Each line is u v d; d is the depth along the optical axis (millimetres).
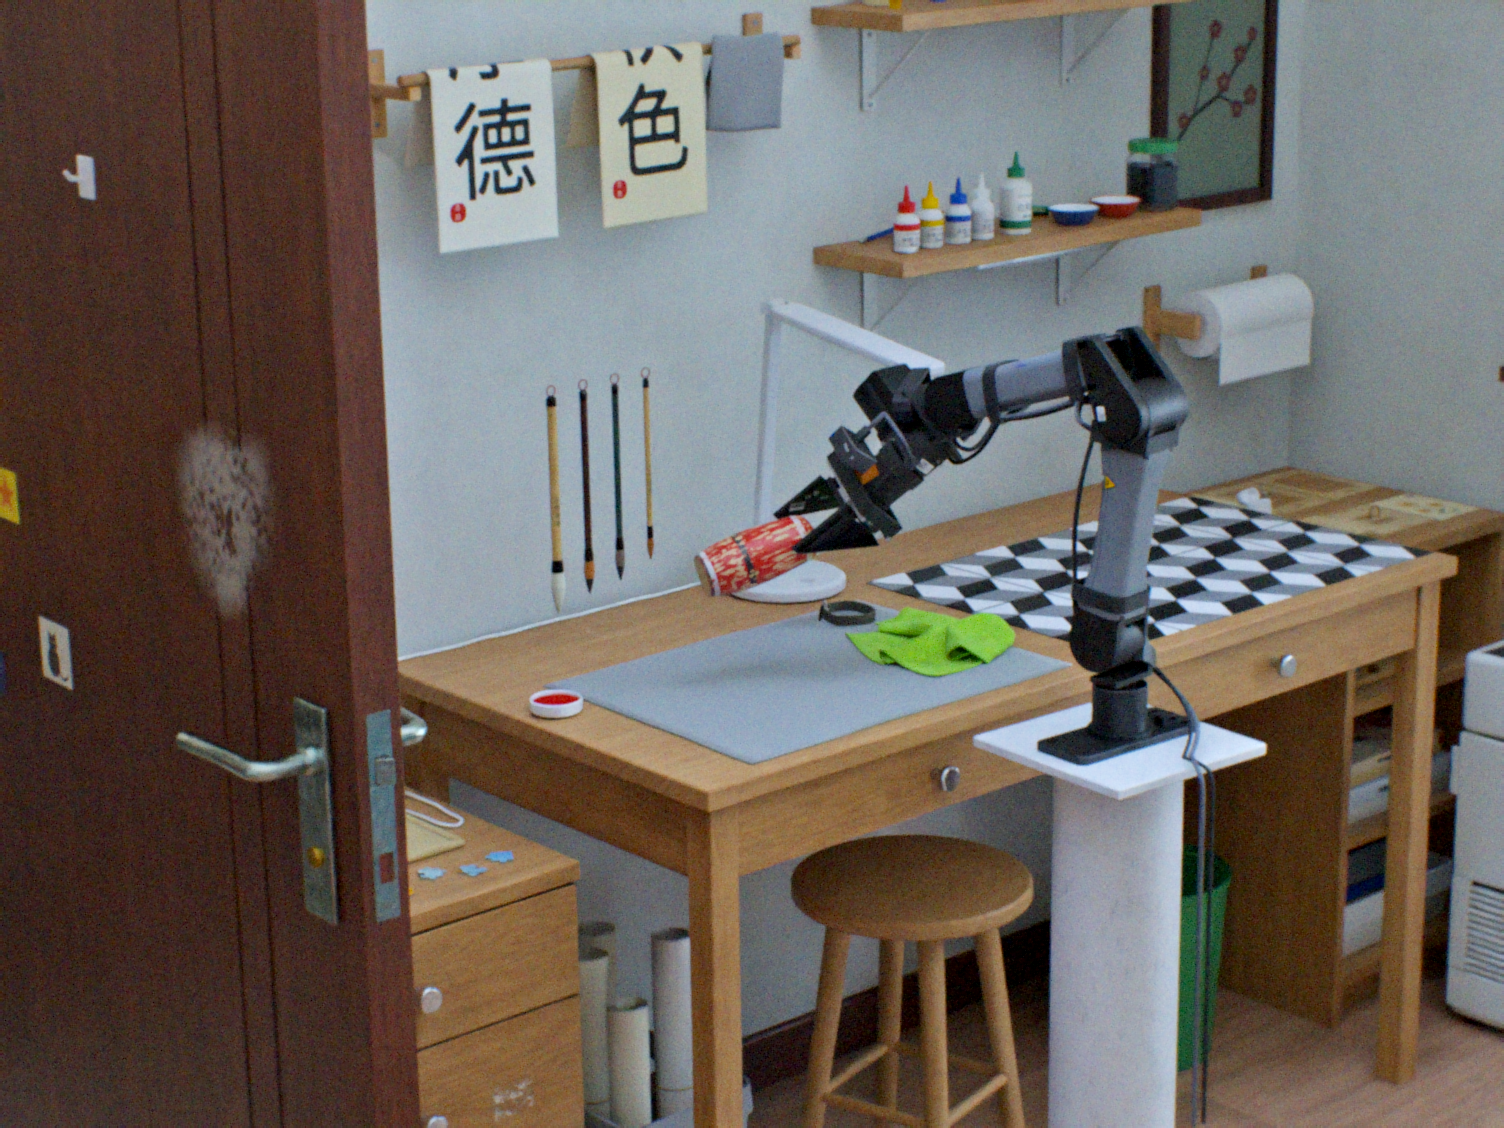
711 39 3687
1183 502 4176
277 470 2405
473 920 3160
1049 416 4236
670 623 3656
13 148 2677
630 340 3695
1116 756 3200
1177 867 3259
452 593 3588
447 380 3521
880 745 3232
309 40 2245
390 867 2435
